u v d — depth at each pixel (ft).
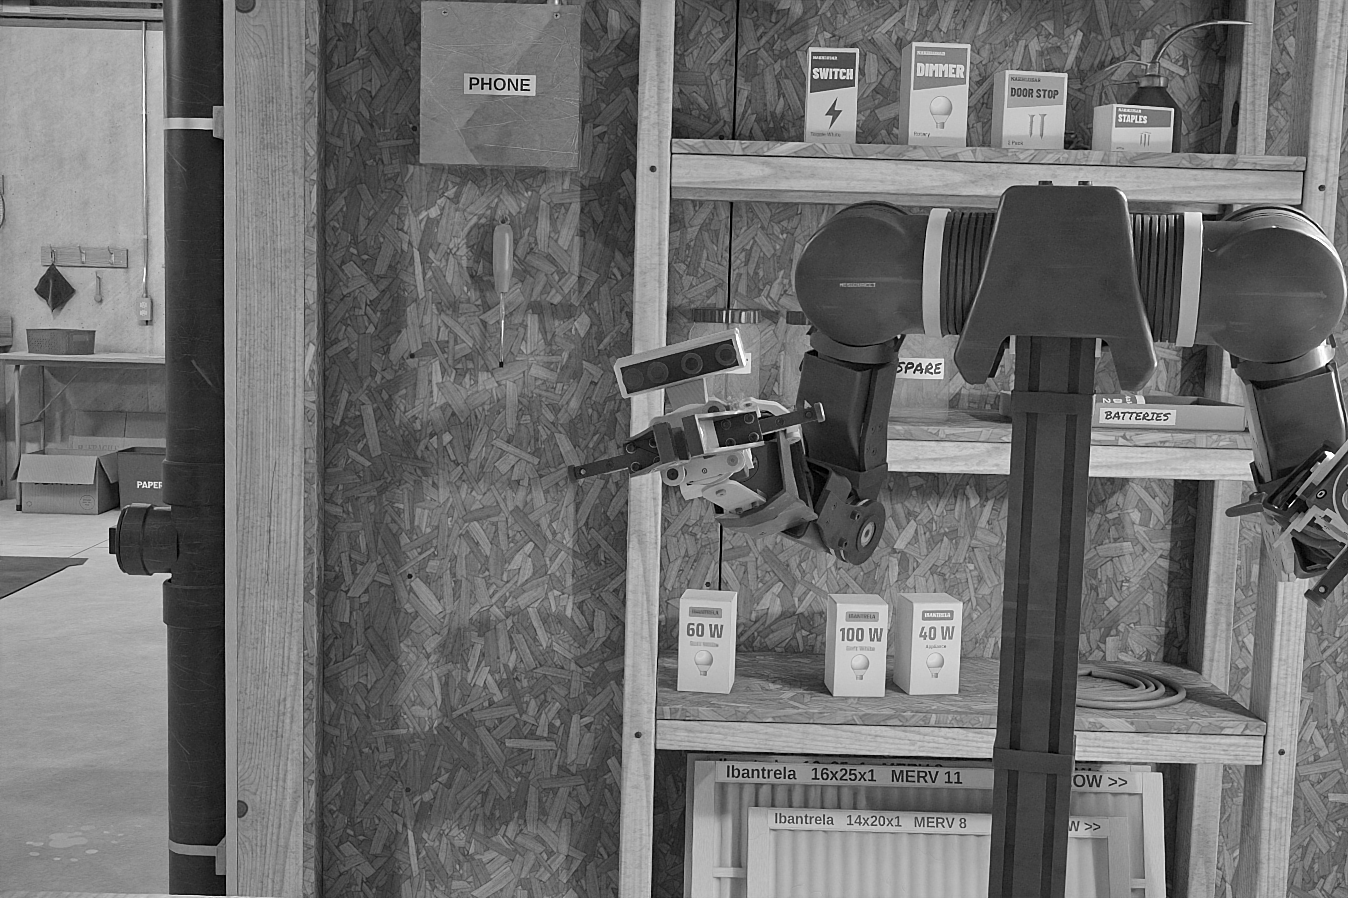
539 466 7.002
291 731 6.964
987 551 7.046
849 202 6.740
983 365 3.975
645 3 5.822
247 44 6.642
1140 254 3.885
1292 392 3.932
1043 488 4.046
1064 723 4.090
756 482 4.001
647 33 5.834
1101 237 3.870
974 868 6.899
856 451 4.304
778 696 6.307
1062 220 3.890
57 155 25.211
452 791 7.163
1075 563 4.043
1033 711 4.108
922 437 5.997
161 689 14.331
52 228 25.336
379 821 7.178
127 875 9.920
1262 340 3.859
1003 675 4.120
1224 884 7.214
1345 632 7.087
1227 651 6.872
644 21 5.829
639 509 6.027
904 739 6.139
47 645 15.871
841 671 6.318
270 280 6.749
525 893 7.216
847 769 7.015
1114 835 6.917
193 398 7.023
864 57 6.811
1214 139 6.850
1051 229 3.899
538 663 7.099
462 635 7.085
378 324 6.933
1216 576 6.836
